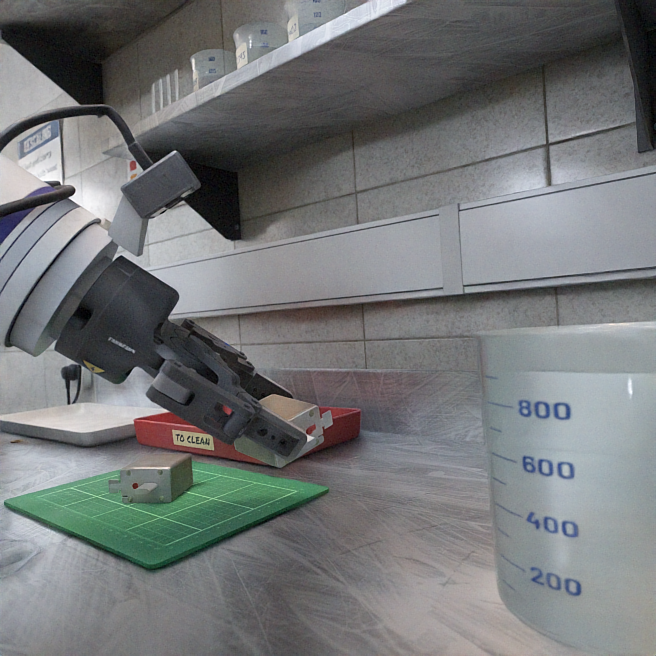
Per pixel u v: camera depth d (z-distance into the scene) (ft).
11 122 4.713
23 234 0.967
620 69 1.683
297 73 1.776
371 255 2.179
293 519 1.305
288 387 2.587
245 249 2.670
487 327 1.995
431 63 1.760
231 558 1.102
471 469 1.642
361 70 1.781
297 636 0.810
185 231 3.141
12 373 4.865
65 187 1.061
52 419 3.080
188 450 2.066
